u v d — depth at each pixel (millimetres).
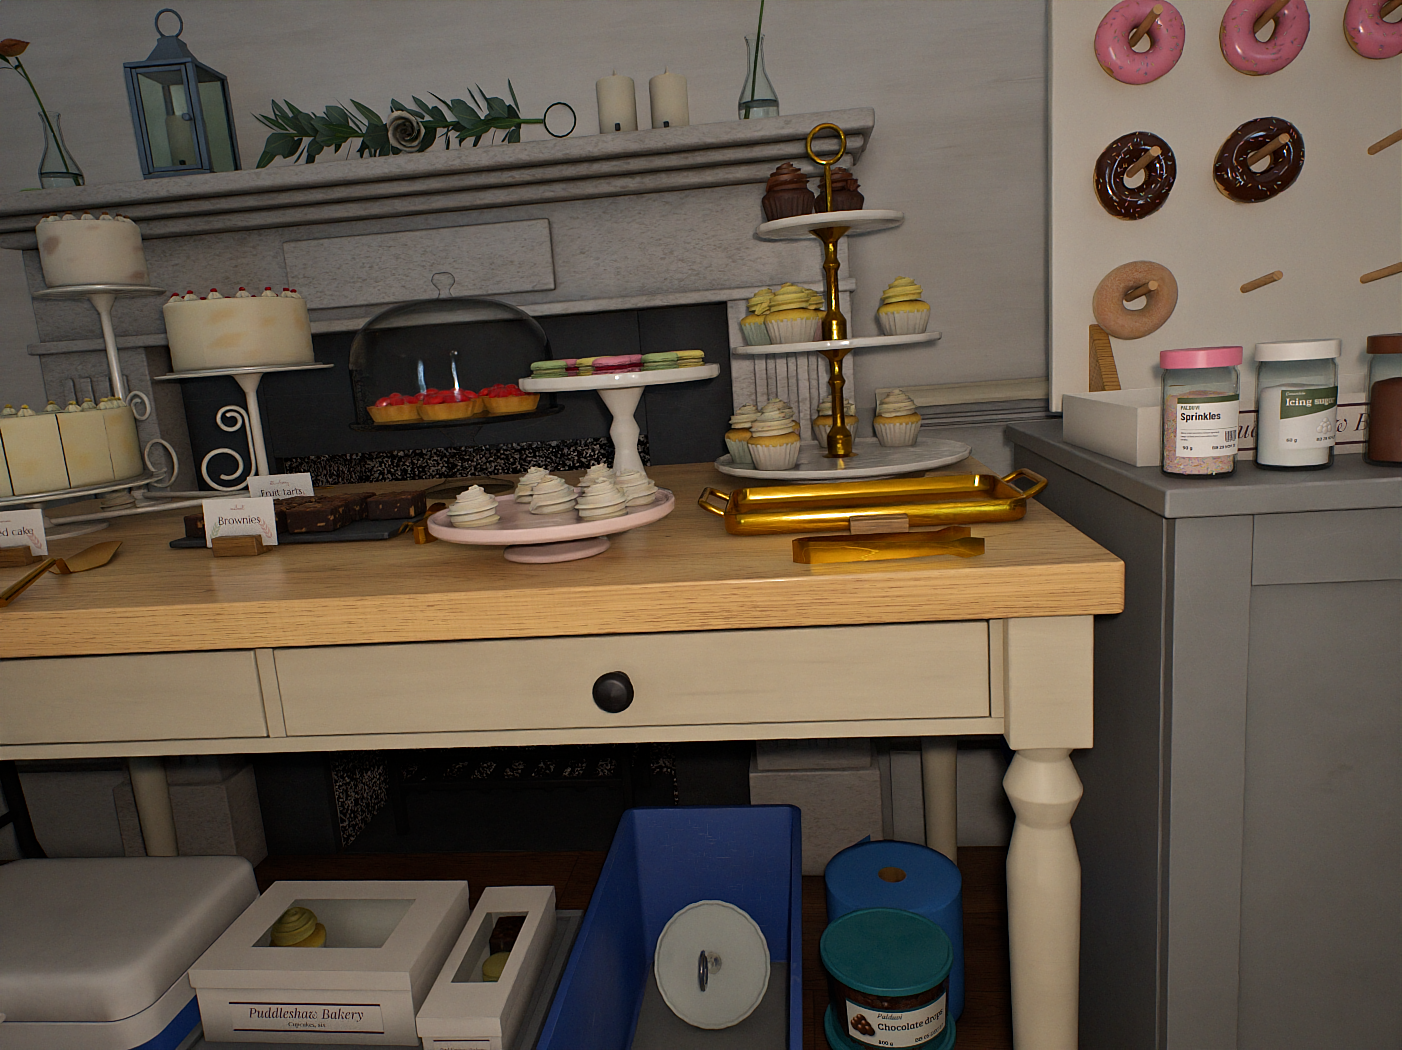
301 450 1743
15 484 1110
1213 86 1031
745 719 792
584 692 802
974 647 759
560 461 2022
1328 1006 779
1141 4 994
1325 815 749
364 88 1636
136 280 1392
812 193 1168
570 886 1722
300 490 1195
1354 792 743
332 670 823
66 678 852
